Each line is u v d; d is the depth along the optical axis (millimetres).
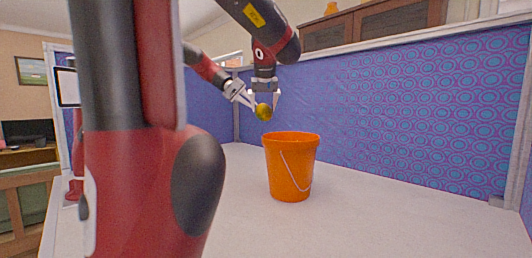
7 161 3365
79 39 205
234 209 798
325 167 1293
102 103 213
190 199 250
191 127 334
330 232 658
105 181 220
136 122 230
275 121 1694
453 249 582
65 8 2702
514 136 773
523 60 749
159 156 259
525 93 728
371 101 1140
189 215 246
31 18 3027
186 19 3080
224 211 784
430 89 949
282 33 473
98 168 219
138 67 228
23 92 3444
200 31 3543
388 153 1104
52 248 594
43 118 3634
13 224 1498
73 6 201
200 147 290
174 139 293
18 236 1521
